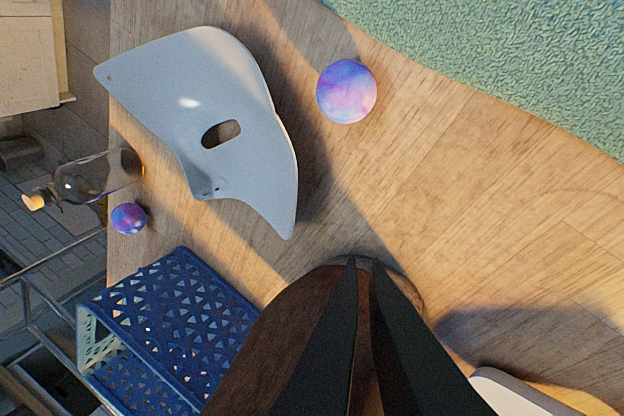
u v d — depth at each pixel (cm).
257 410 16.5
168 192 35.7
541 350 23.9
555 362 23.8
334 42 20.8
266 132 25.1
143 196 38.3
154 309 32.6
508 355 25.4
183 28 25.4
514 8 15.8
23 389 175.0
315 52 21.6
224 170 29.1
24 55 151.4
